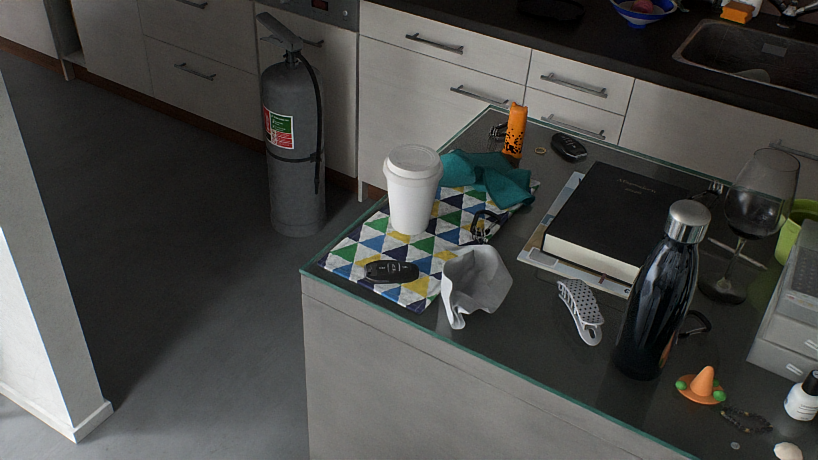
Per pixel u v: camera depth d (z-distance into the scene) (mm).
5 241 1578
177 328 2327
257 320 2373
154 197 2861
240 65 2846
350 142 2747
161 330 2317
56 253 1703
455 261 1040
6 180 1524
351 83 2597
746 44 2264
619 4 2230
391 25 2382
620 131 2151
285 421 2072
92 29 3217
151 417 2059
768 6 2333
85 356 1905
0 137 1478
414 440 1166
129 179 2946
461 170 1296
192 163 3060
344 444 1287
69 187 2882
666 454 895
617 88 2088
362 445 1257
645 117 2088
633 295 897
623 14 2163
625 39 2141
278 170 2556
